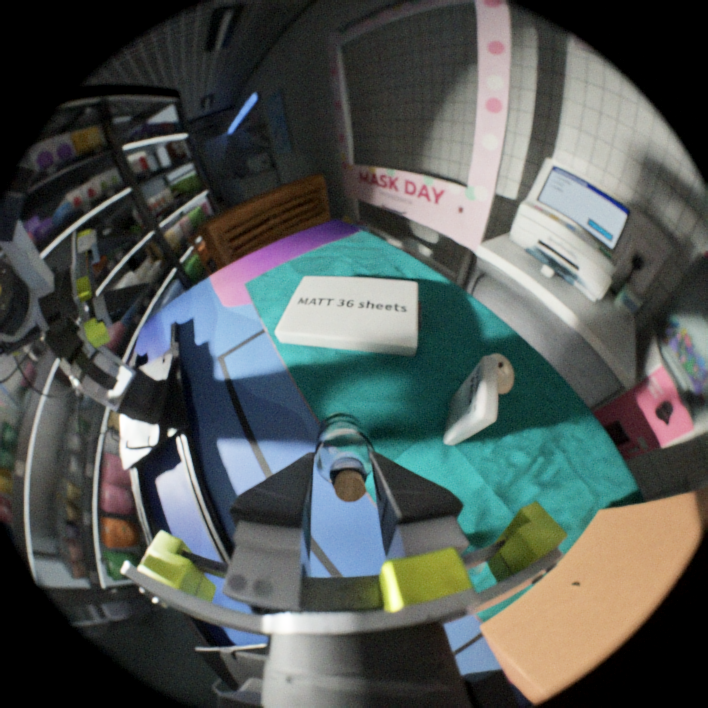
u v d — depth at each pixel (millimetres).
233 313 416
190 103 933
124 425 244
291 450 259
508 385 271
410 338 303
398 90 508
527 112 247
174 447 260
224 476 239
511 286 462
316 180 1093
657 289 199
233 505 56
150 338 416
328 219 1383
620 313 319
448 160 678
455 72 273
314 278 399
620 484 139
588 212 265
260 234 1160
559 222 333
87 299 101
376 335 310
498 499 196
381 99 611
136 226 644
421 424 265
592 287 331
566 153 259
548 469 201
